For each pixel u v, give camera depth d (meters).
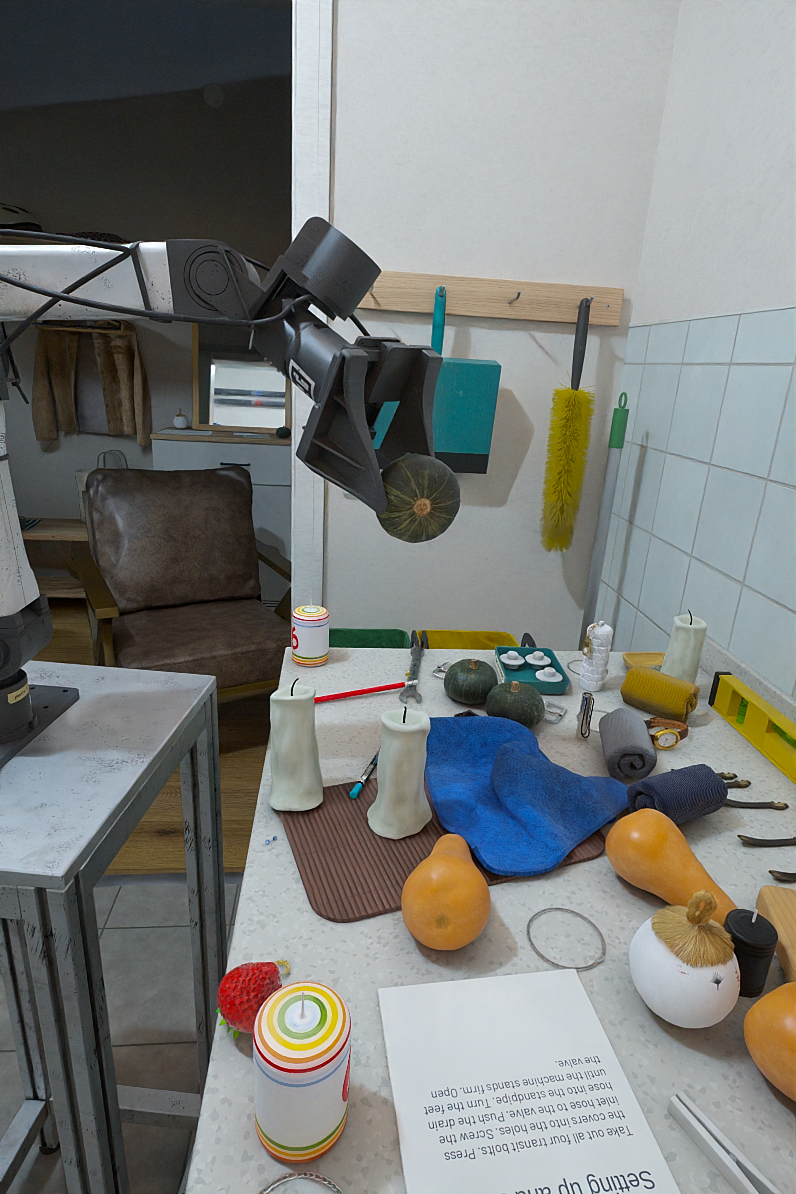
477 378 1.281
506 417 1.393
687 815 0.643
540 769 0.654
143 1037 1.358
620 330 1.357
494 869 0.575
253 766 2.280
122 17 2.871
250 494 2.586
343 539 1.447
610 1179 0.366
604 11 1.176
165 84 2.963
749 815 0.692
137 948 1.559
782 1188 0.371
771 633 0.896
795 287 0.866
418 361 0.562
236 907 1.692
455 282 1.280
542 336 1.347
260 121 3.042
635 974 0.460
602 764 0.767
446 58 1.177
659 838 0.555
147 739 0.718
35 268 0.543
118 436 3.433
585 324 1.280
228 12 2.899
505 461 1.424
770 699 0.876
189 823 0.901
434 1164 0.368
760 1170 0.379
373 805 0.642
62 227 3.106
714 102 1.066
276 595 3.394
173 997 1.446
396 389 0.572
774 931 0.481
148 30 2.894
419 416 0.572
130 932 1.601
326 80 1.158
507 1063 0.425
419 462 0.526
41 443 3.409
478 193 1.251
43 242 2.935
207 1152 0.371
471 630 1.547
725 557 1.005
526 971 0.496
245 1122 0.387
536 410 1.394
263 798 0.673
